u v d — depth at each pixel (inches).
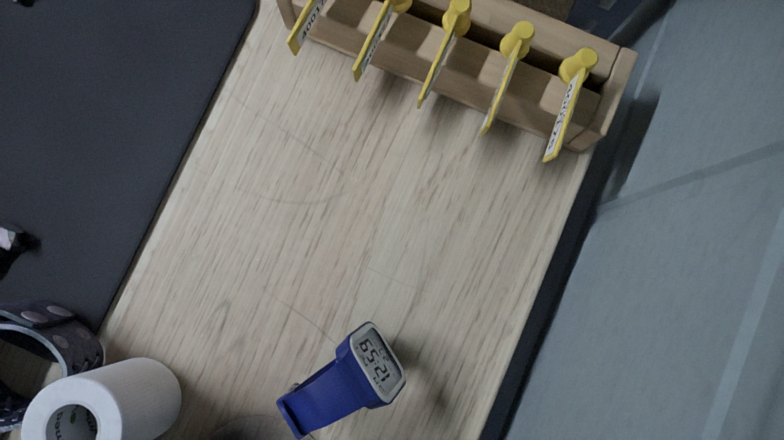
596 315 11.65
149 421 11.09
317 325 13.15
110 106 13.54
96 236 13.18
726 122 9.71
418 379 13.04
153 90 13.60
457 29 12.05
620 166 14.17
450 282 13.31
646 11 18.23
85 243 13.16
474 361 13.11
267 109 13.74
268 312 13.17
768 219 7.44
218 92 13.77
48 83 13.59
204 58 13.71
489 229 13.47
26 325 11.35
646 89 14.75
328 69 13.87
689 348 7.94
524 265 13.38
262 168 13.56
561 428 10.98
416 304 13.24
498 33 12.36
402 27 12.29
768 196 7.65
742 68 9.98
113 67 13.66
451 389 13.03
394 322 13.19
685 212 9.77
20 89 13.56
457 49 12.25
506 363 13.12
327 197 13.51
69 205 13.25
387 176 13.59
